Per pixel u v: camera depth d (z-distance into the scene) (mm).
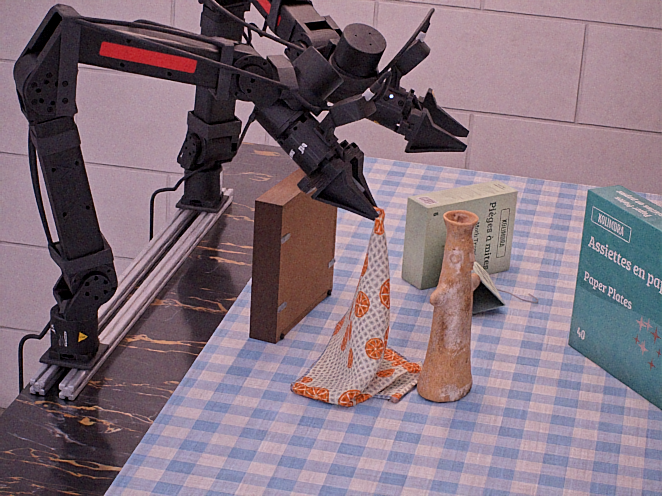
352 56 2125
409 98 2162
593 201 2112
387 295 2017
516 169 3095
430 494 1822
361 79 2149
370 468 1869
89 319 2003
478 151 3096
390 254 2472
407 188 2747
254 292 2143
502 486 1847
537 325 2262
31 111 1878
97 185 3277
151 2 3110
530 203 2715
